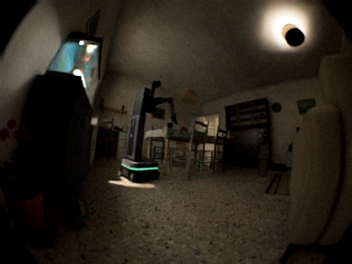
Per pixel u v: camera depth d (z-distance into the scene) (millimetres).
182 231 443
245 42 1592
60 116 355
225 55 2144
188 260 241
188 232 436
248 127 3261
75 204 282
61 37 265
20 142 156
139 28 1513
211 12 1108
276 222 369
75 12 207
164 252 281
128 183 1078
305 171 178
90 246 183
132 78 3355
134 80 3408
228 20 1195
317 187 115
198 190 1117
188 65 2736
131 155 1262
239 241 319
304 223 103
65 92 366
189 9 1107
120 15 1090
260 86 3004
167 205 738
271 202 645
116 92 3041
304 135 209
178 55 2373
